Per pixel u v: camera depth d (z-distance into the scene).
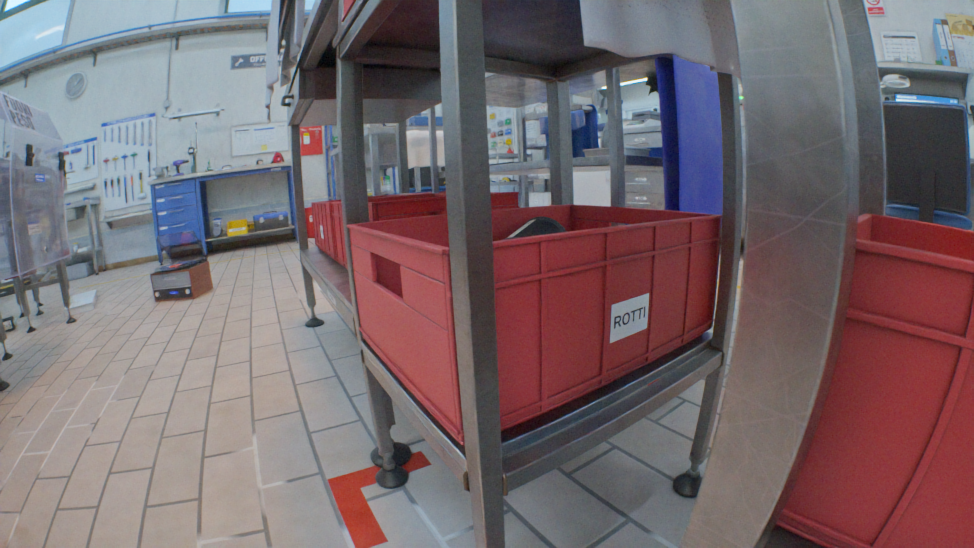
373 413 0.592
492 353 0.269
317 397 0.920
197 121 3.659
